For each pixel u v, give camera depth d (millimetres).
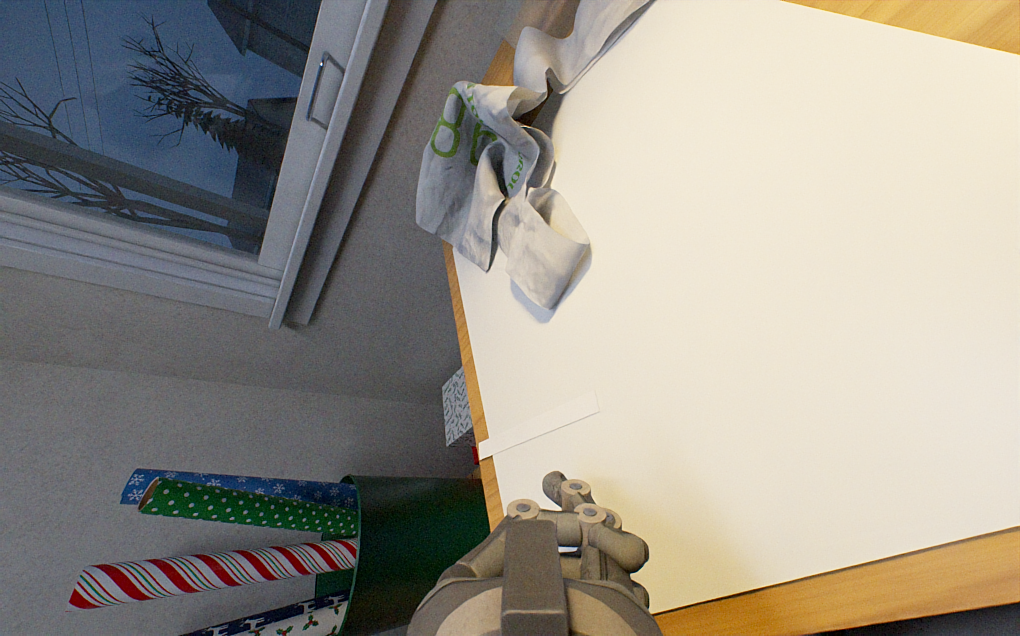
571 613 87
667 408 197
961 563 111
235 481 634
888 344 134
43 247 653
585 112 326
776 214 176
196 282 773
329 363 1076
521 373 311
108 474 787
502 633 75
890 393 131
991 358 114
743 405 168
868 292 142
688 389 190
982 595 107
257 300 828
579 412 246
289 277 780
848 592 129
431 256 867
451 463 1282
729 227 193
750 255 181
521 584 81
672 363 201
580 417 245
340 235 758
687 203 218
